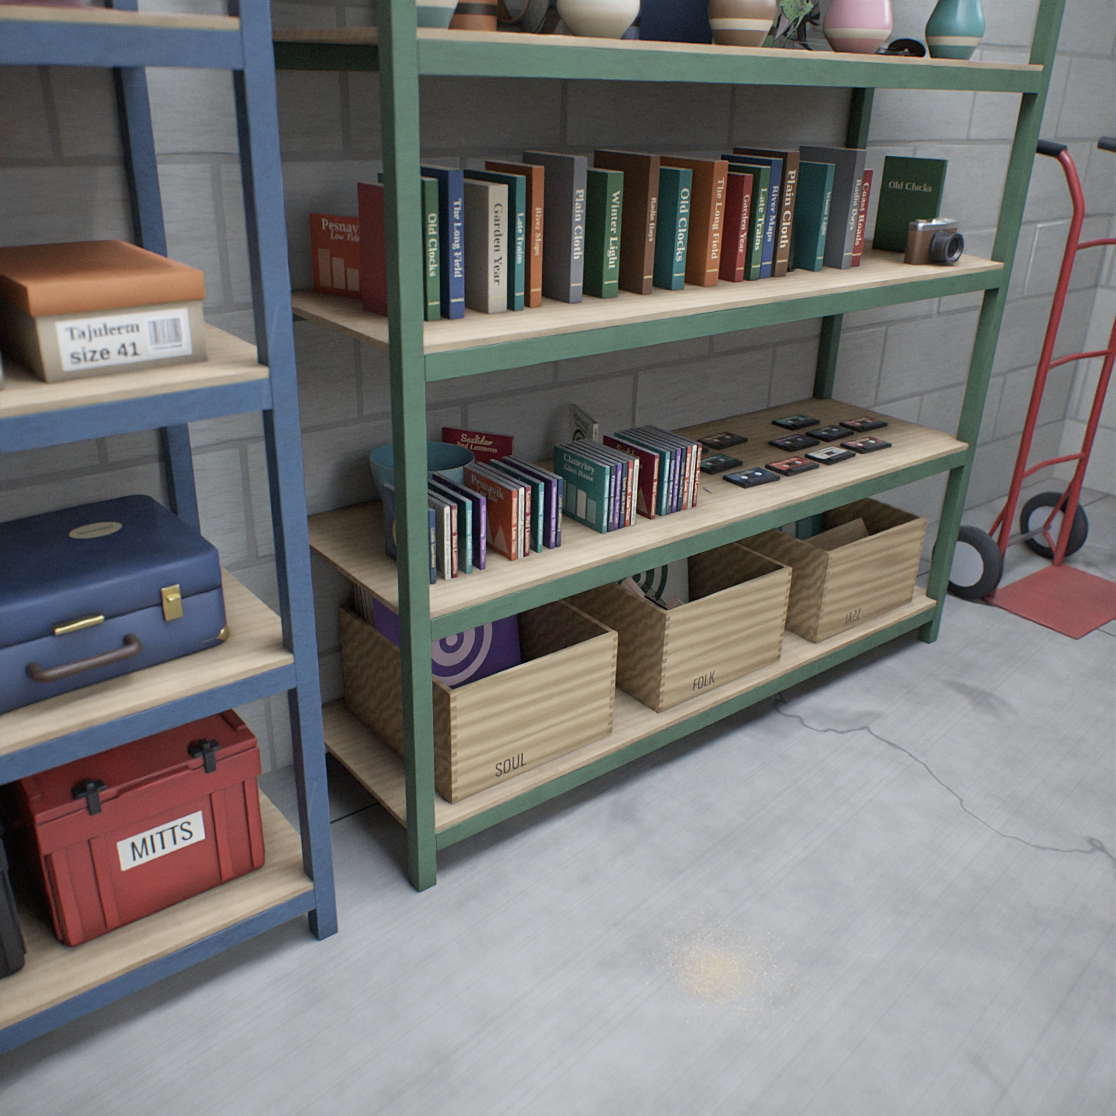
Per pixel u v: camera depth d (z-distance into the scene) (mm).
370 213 1521
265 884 1605
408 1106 1401
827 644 2341
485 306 1600
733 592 2082
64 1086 1412
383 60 1254
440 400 1998
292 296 1682
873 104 2467
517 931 1694
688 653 2059
